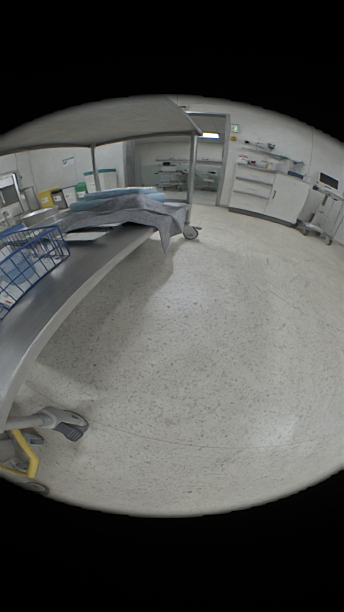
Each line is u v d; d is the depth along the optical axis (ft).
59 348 1.512
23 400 1.017
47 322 0.665
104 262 0.981
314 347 1.501
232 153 3.061
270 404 1.101
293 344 1.557
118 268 2.432
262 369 1.383
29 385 1.163
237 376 1.352
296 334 1.648
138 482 0.449
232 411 1.100
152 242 3.038
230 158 3.385
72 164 4.426
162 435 0.948
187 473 0.575
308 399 1.051
